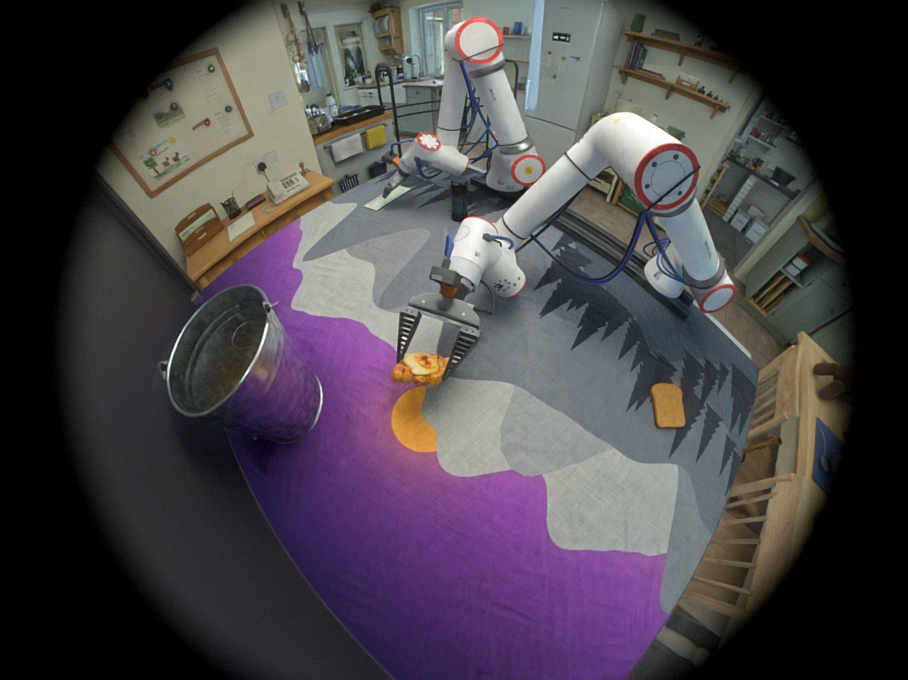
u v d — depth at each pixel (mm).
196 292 740
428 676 281
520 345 638
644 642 279
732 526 585
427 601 369
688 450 483
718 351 614
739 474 680
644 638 284
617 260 757
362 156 1538
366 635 324
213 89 624
